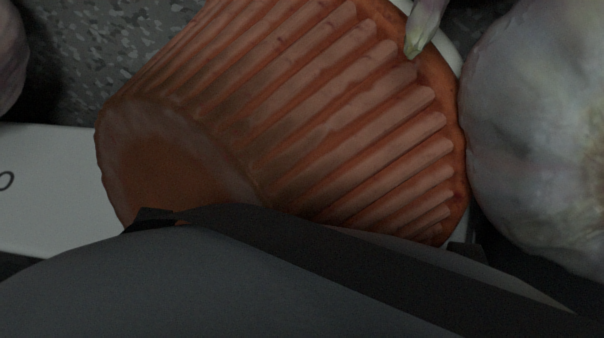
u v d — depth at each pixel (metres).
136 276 0.053
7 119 0.272
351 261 0.052
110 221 0.208
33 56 0.234
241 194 0.124
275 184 0.123
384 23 0.136
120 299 0.050
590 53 0.108
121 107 0.136
